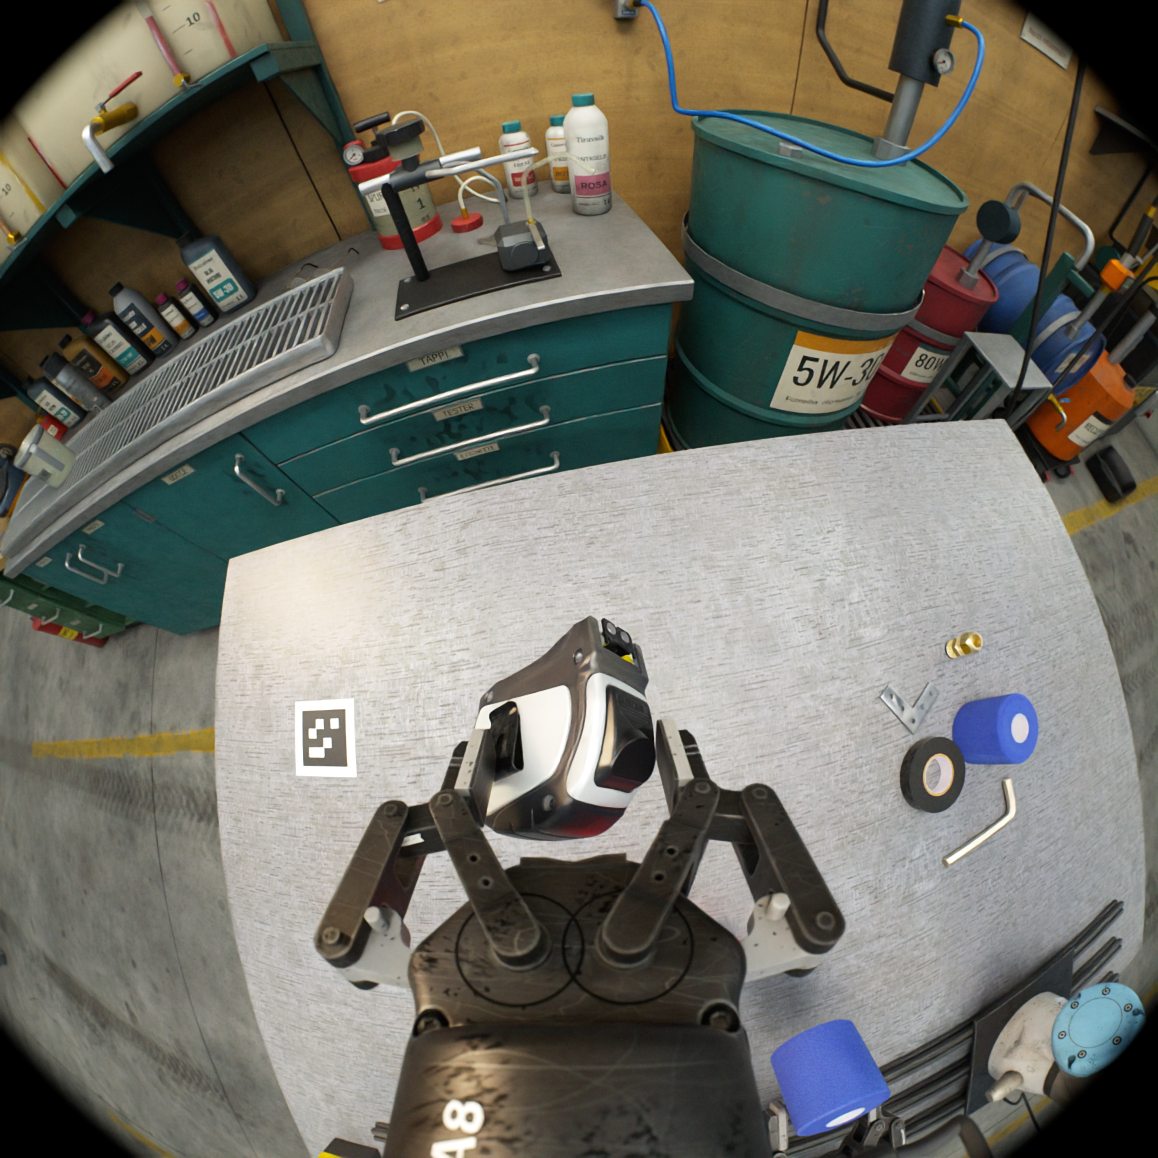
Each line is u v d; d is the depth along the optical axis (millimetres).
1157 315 451
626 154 743
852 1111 104
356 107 506
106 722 1329
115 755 1262
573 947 78
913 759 316
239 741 409
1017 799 286
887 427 475
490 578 452
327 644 444
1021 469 430
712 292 747
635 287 549
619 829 348
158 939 929
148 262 597
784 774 348
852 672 373
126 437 557
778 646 393
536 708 182
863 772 336
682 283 549
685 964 71
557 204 701
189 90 215
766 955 73
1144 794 678
